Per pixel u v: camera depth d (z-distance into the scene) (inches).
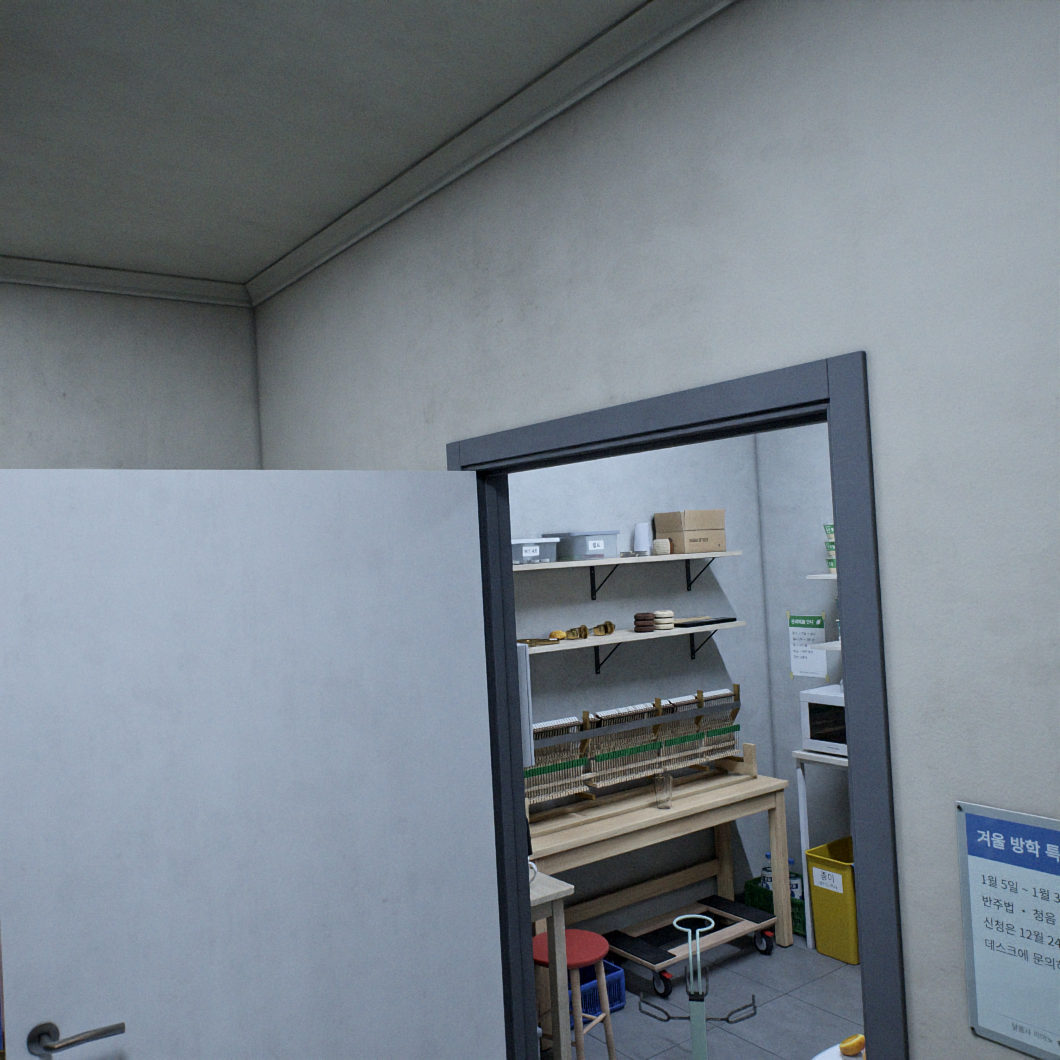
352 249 113.92
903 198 56.83
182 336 133.27
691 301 70.64
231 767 78.53
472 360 94.08
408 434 104.54
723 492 193.88
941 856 56.10
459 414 96.24
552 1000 129.03
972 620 54.19
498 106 85.96
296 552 82.64
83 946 71.55
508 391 89.40
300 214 110.58
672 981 163.00
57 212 106.02
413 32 73.28
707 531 178.11
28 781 70.00
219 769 77.96
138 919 73.86
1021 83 51.16
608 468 176.68
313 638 83.14
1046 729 51.09
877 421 58.64
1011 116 51.63
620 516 177.78
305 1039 80.98
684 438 74.01
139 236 115.06
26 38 71.30
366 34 73.21
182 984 75.48
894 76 57.07
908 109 56.41
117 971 72.82
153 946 74.39
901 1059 58.05
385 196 104.21
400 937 86.50
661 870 179.31
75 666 72.18
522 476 165.42
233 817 78.42
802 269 62.72
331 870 83.05
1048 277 50.34
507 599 97.33
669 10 69.96
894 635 58.13
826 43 60.76
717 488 192.94
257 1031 78.69
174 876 75.54
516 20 72.37
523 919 96.54
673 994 158.31
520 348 87.71
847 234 59.94
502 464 90.45
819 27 61.14
